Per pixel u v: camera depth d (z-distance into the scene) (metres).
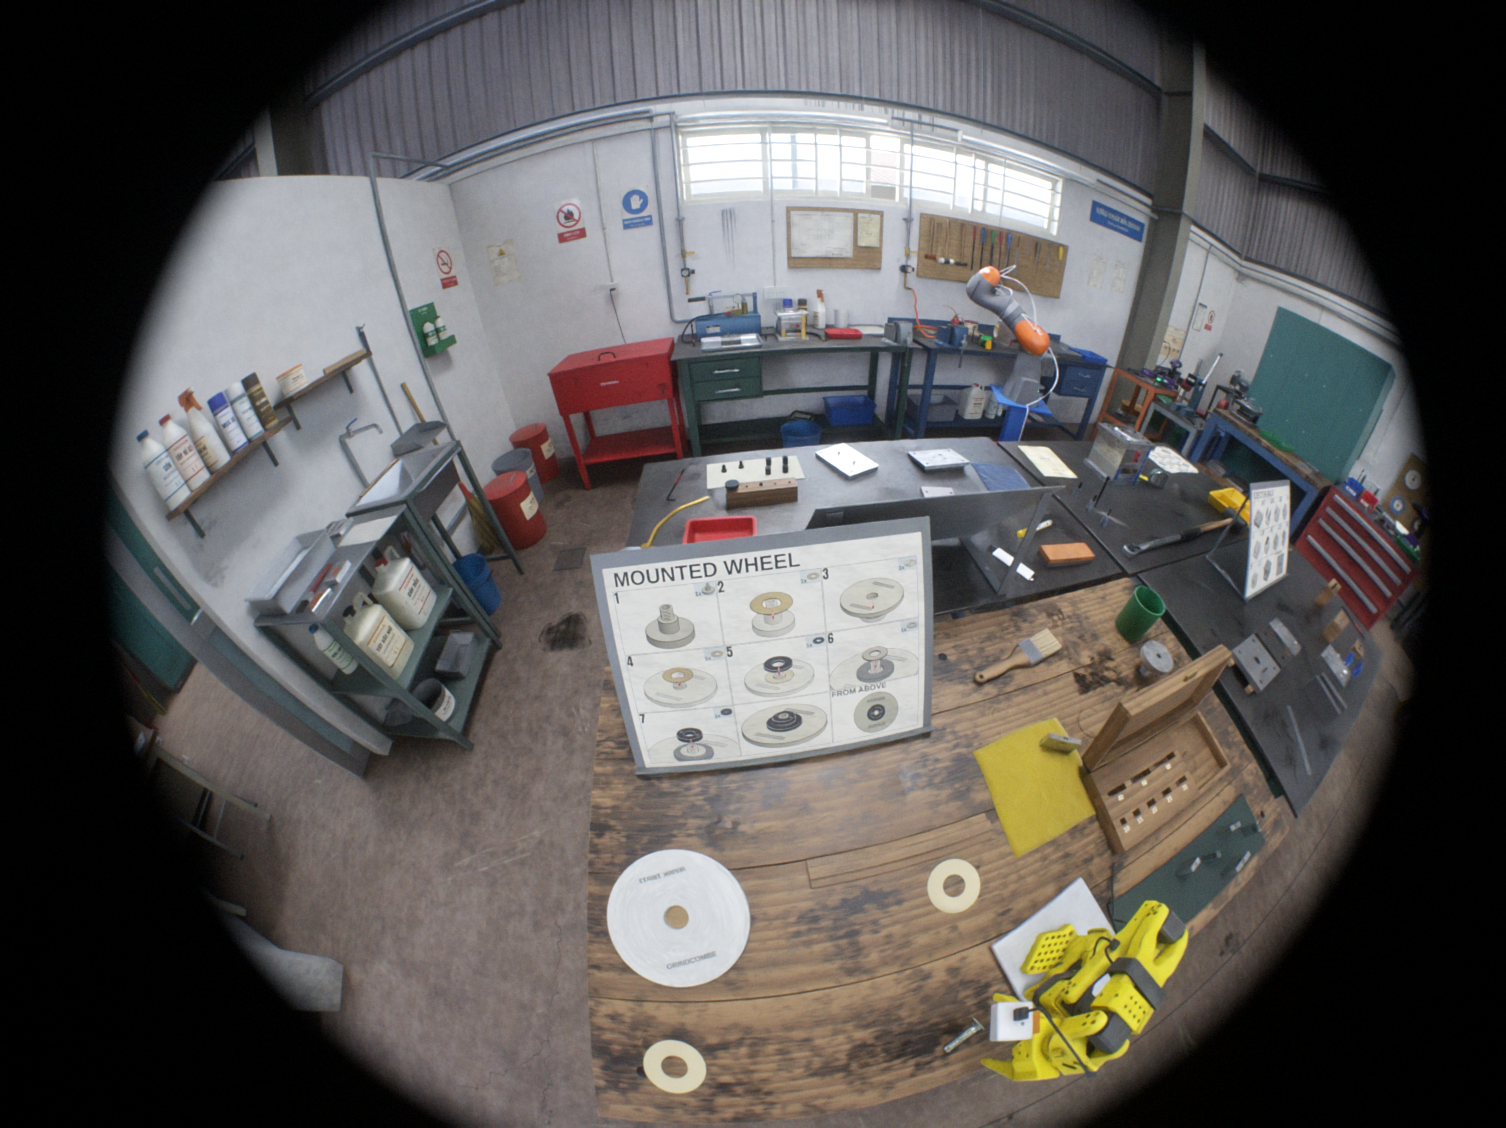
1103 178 1.771
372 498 1.223
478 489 1.628
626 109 1.514
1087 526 0.928
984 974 0.275
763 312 2.534
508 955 0.697
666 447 2.578
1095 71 1.180
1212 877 0.251
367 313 1.156
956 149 1.789
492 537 2.155
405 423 1.538
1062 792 0.438
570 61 1.224
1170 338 2.724
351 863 0.761
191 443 0.388
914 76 1.496
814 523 0.599
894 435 2.605
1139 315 2.543
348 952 0.492
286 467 0.829
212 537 0.512
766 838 0.449
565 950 0.749
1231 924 0.432
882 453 1.192
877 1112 0.372
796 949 0.334
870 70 1.483
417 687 1.202
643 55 1.301
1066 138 1.688
